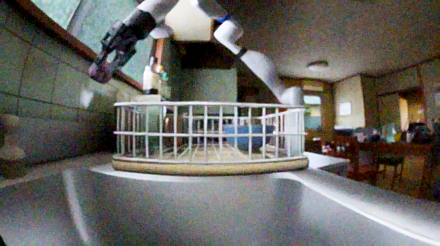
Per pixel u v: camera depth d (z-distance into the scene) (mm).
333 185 162
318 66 3124
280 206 218
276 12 1704
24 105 106
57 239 81
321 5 1378
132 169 220
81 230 149
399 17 852
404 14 729
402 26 964
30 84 117
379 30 1373
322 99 4510
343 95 4003
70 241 108
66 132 227
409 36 1035
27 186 65
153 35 369
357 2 1076
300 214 186
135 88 649
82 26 291
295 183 209
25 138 102
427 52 973
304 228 167
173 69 1419
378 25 1280
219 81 1858
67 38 186
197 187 219
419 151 572
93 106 356
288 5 1527
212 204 218
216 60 1859
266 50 2842
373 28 1403
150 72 574
